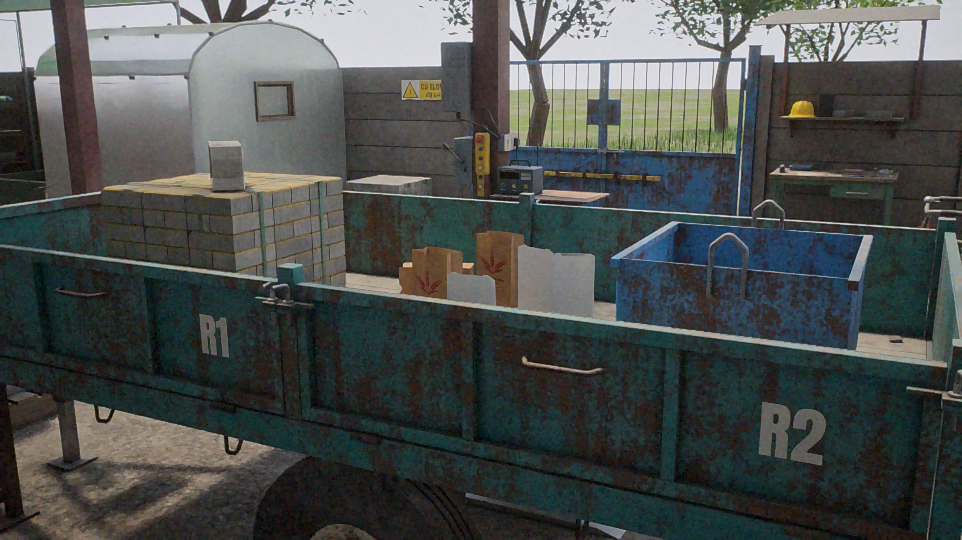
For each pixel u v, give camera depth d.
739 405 1.678
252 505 3.468
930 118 7.383
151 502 3.498
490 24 4.631
